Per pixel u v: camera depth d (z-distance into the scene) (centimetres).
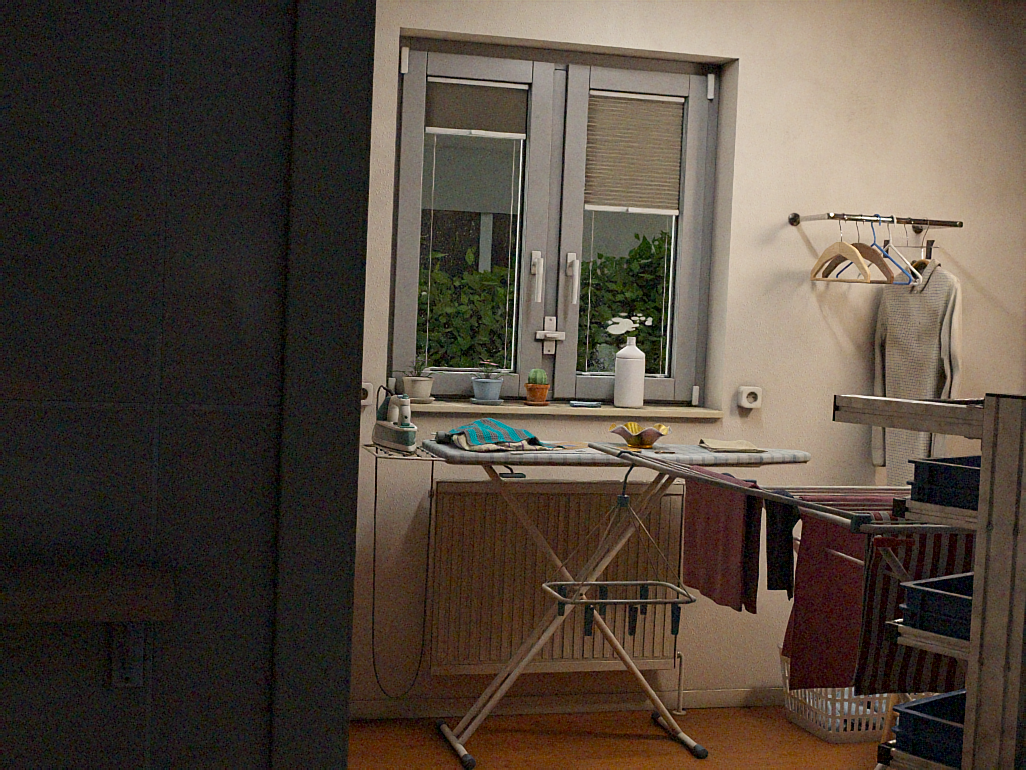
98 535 95.9
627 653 462.3
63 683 96.0
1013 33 493.3
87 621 87.4
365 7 97.1
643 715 467.5
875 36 480.1
